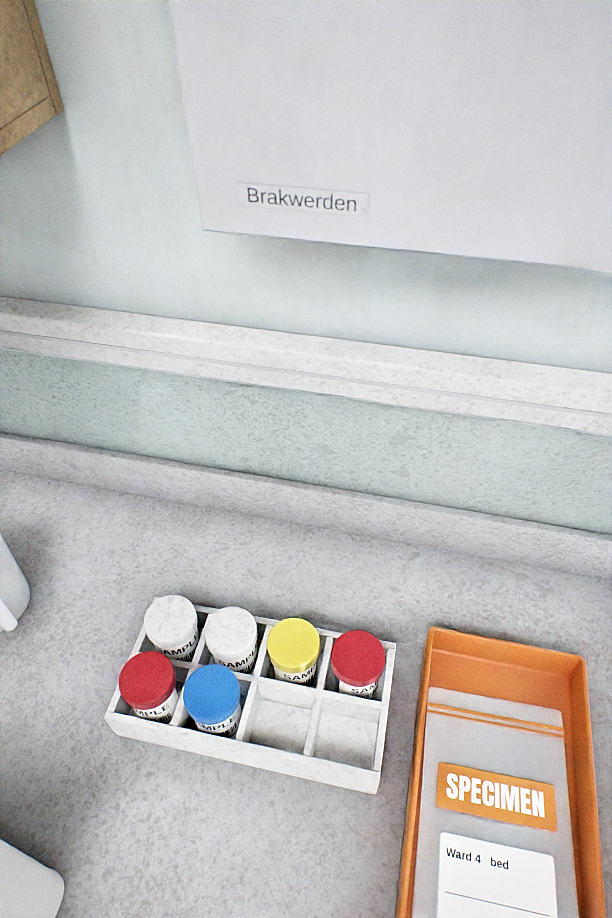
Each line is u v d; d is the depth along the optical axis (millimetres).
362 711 503
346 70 274
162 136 405
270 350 480
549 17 244
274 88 286
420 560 631
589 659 556
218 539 653
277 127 299
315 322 483
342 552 639
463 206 305
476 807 466
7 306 525
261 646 529
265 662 529
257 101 292
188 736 480
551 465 535
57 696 543
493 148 283
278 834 468
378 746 472
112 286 504
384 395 485
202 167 322
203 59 284
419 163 295
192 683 481
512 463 544
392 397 485
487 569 622
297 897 441
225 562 634
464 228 313
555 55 253
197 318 508
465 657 554
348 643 502
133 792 490
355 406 538
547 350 453
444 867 440
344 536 653
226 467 642
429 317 456
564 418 461
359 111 285
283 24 267
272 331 494
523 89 264
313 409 552
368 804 481
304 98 286
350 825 471
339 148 299
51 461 688
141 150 415
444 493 593
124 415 620
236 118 300
